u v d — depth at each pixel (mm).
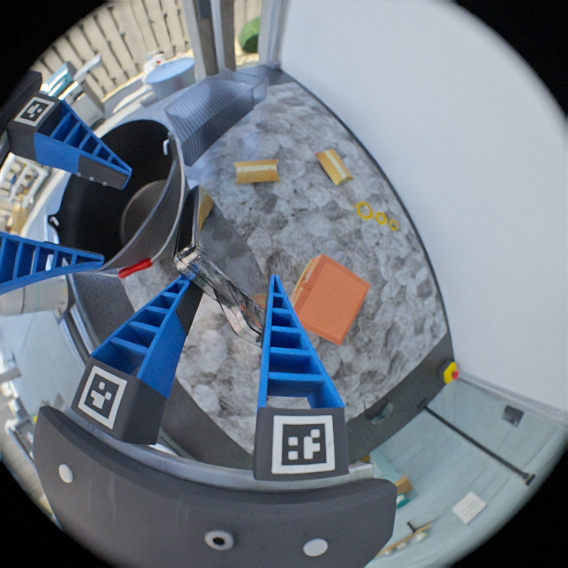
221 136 441
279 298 84
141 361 57
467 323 445
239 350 453
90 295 394
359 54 215
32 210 886
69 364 1060
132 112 1120
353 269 487
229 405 449
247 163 434
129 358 57
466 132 176
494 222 234
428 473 613
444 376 515
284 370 71
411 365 520
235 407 451
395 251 505
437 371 544
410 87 207
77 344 364
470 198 274
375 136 430
